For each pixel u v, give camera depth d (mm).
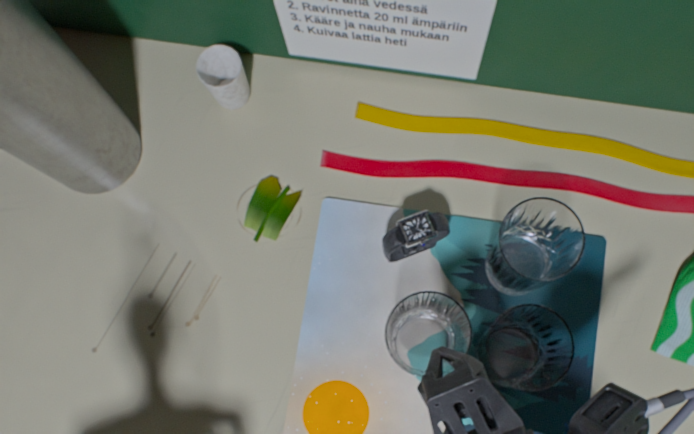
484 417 344
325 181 520
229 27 497
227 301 507
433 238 486
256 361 500
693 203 514
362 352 496
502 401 314
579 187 516
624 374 498
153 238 514
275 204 511
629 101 518
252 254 512
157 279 509
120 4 487
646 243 512
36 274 510
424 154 522
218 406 496
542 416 489
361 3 439
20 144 406
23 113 377
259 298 507
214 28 501
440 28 455
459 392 303
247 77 532
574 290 502
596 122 525
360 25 466
